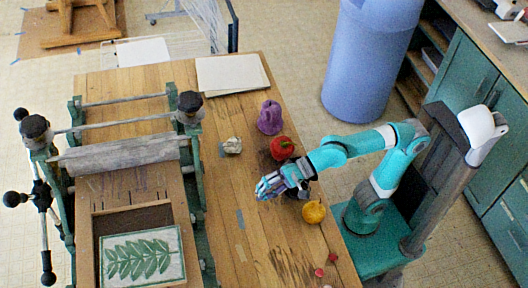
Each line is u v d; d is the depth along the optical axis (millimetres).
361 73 2517
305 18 3598
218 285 1090
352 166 2607
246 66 1718
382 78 2544
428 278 2166
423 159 1390
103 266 978
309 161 1109
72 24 3332
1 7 3449
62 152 2510
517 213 2016
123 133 1470
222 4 3646
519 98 1891
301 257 1224
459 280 2168
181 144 1187
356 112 2761
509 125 1991
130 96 1588
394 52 2400
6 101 2744
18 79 2887
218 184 1365
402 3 2151
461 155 1212
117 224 1094
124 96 1586
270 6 3678
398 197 1582
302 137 2727
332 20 3611
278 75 3094
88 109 1531
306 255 1229
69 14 3295
